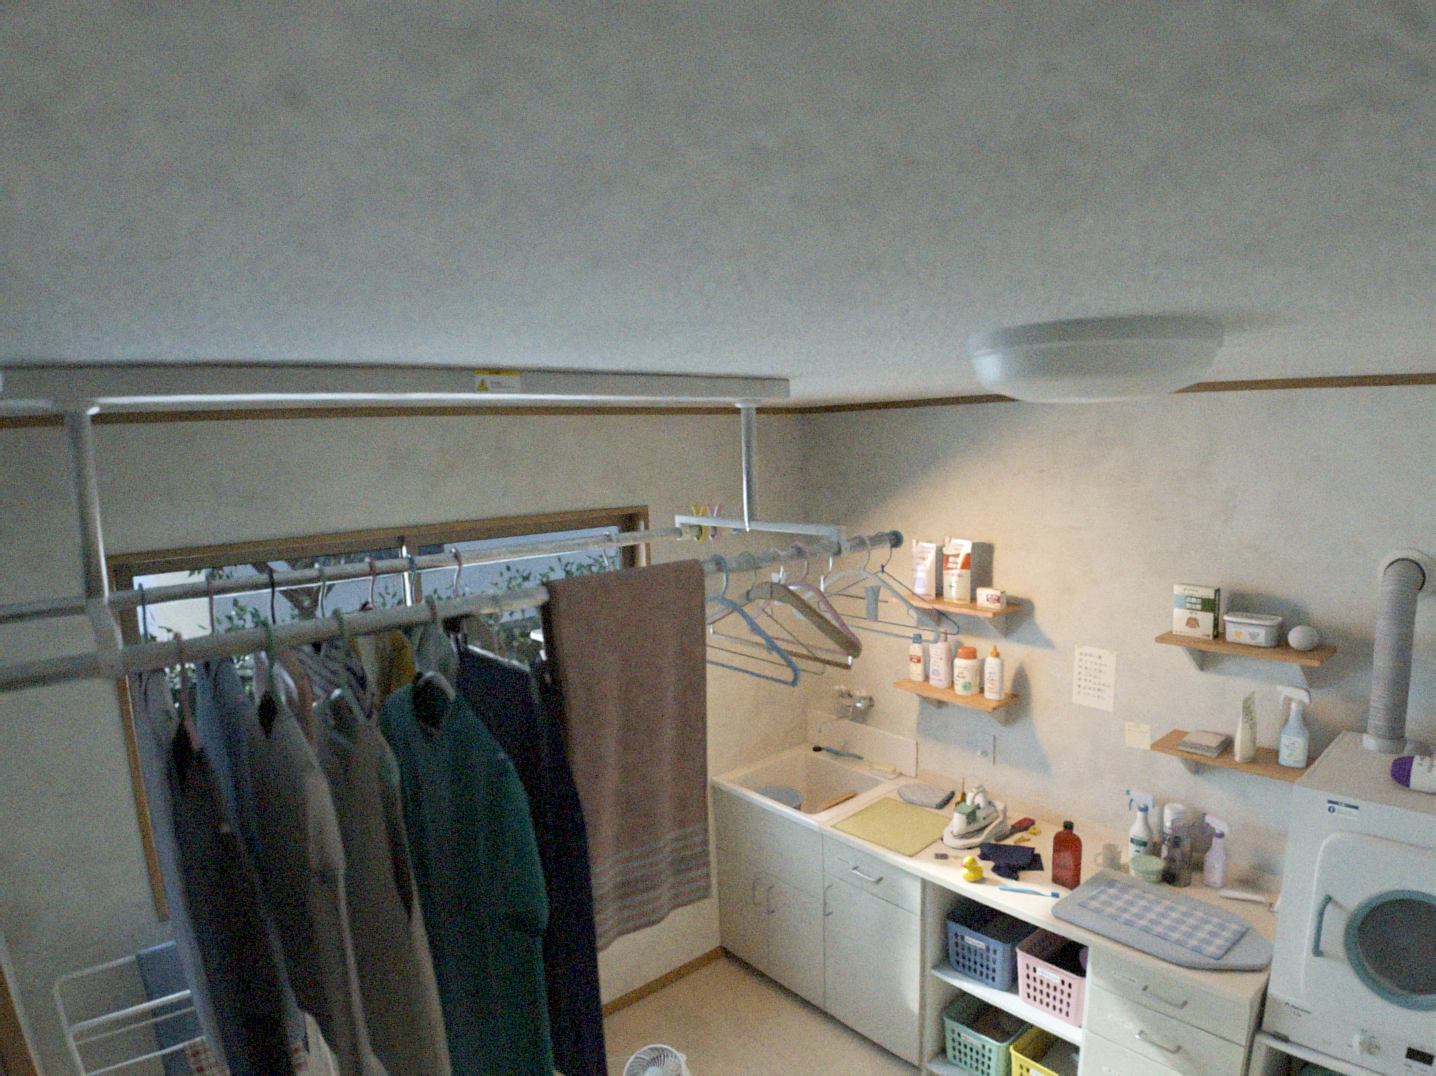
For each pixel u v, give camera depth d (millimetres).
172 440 2170
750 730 3673
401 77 295
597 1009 1166
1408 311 933
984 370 1178
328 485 2458
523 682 1198
